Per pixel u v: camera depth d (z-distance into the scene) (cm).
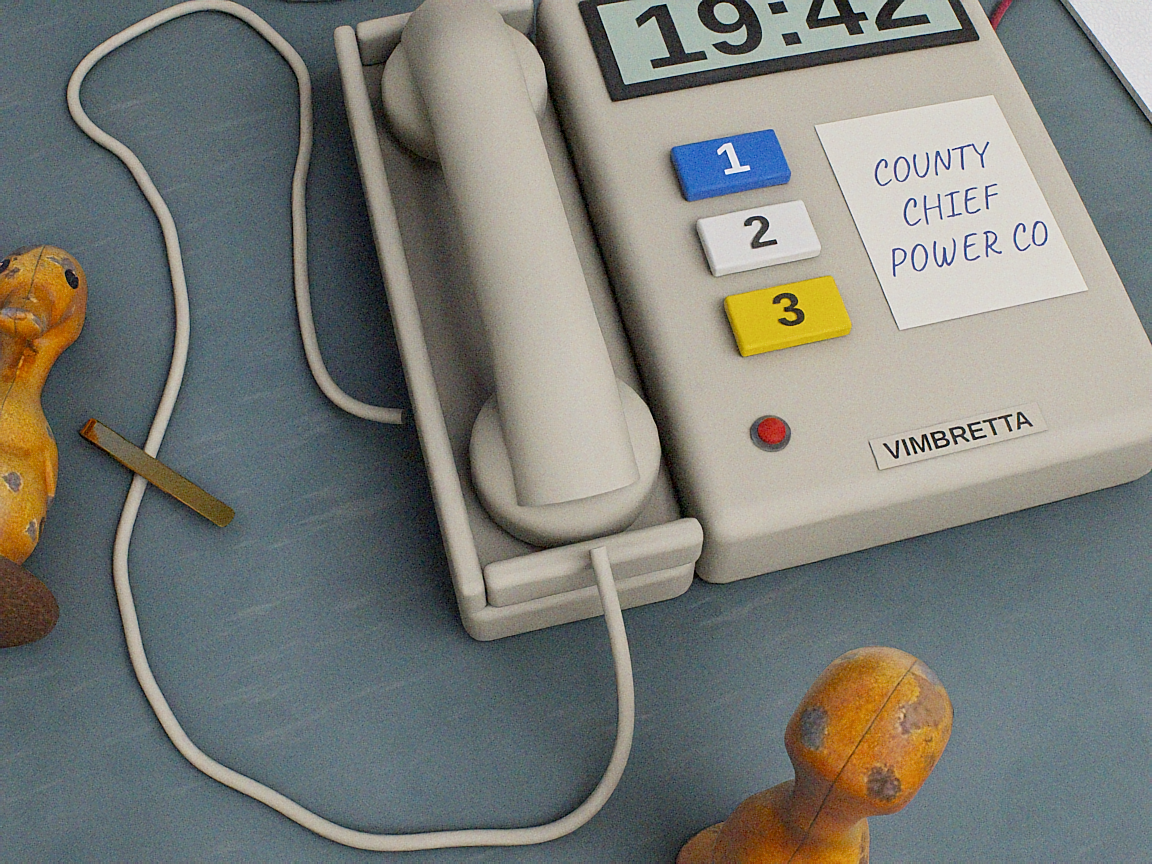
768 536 43.0
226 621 45.1
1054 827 42.4
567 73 49.8
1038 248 46.6
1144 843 42.1
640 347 45.8
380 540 46.3
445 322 47.0
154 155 53.0
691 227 46.8
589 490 41.1
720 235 46.0
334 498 47.0
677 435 43.9
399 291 45.6
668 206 47.1
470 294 47.5
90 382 48.7
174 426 48.0
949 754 43.4
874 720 31.0
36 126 53.7
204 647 44.7
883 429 43.7
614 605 41.1
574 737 43.6
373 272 50.7
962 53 50.3
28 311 44.2
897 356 44.8
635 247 46.5
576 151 49.4
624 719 41.7
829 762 31.2
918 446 43.4
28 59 55.2
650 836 42.3
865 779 31.0
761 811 35.9
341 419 48.2
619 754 41.9
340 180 52.5
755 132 47.8
